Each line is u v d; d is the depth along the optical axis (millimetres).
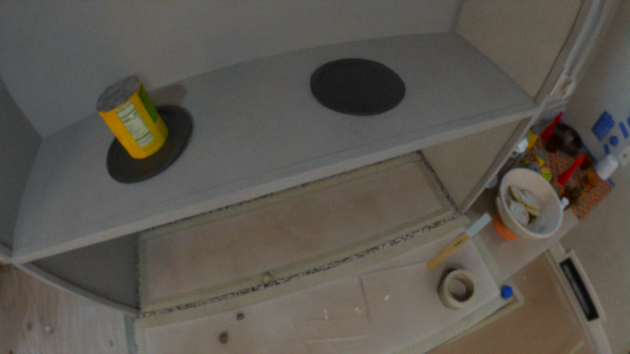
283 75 471
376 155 369
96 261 509
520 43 442
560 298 1391
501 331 1320
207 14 399
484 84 474
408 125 396
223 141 374
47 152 365
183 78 476
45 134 387
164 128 364
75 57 326
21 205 285
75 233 272
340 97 422
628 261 935
